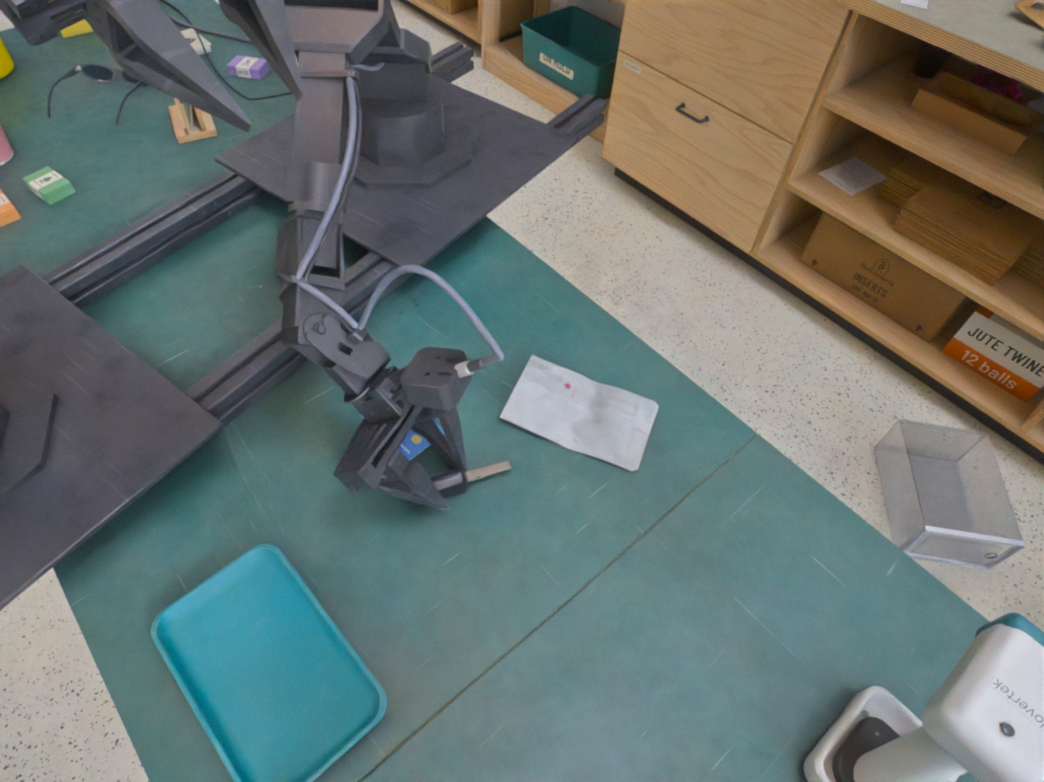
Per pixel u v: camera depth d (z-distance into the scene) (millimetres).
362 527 643
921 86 1673
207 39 1234
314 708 538
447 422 635
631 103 2196
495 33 2917
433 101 884
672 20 1916
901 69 1836
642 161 2290
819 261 2067
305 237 546
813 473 1759
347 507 656
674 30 1928
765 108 1831
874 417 1882
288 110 1092
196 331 788
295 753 517
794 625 601
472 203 883
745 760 532
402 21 3278
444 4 3142
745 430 733
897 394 1937
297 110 553
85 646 1412
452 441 651
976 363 1849
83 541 578
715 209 2150
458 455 661
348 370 561
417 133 881
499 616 596
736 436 727
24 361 691
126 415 655
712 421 738
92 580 599
